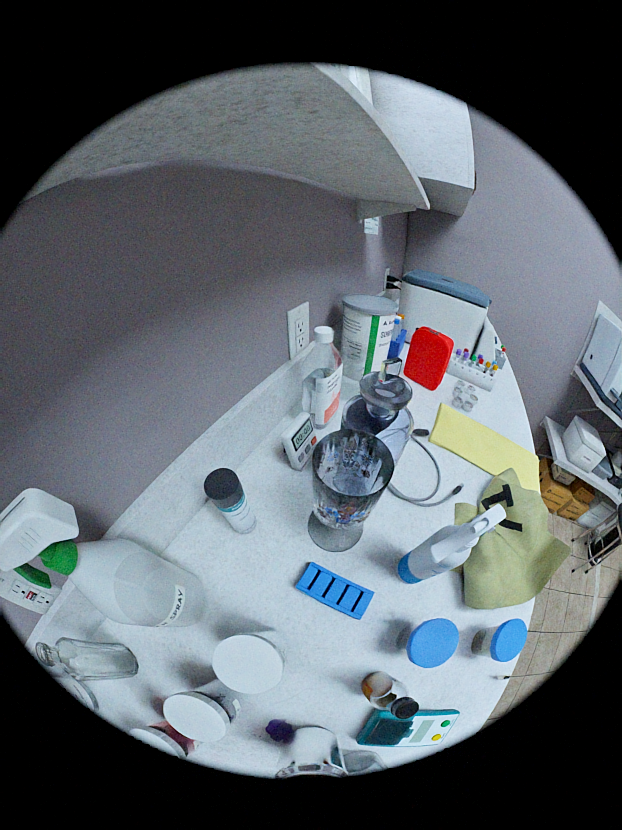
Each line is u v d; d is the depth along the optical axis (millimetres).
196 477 304
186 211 153
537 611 541
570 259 397
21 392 89
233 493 230
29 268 57
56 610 101
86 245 93
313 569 253
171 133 50
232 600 238
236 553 286
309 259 364
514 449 379
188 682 140
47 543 68
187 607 184
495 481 304
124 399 191
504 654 95
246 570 269
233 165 152
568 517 877
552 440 865
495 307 911
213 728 57
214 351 278
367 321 443
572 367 720
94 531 182
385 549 284
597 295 359
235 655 120
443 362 463
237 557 282
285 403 457
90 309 126
